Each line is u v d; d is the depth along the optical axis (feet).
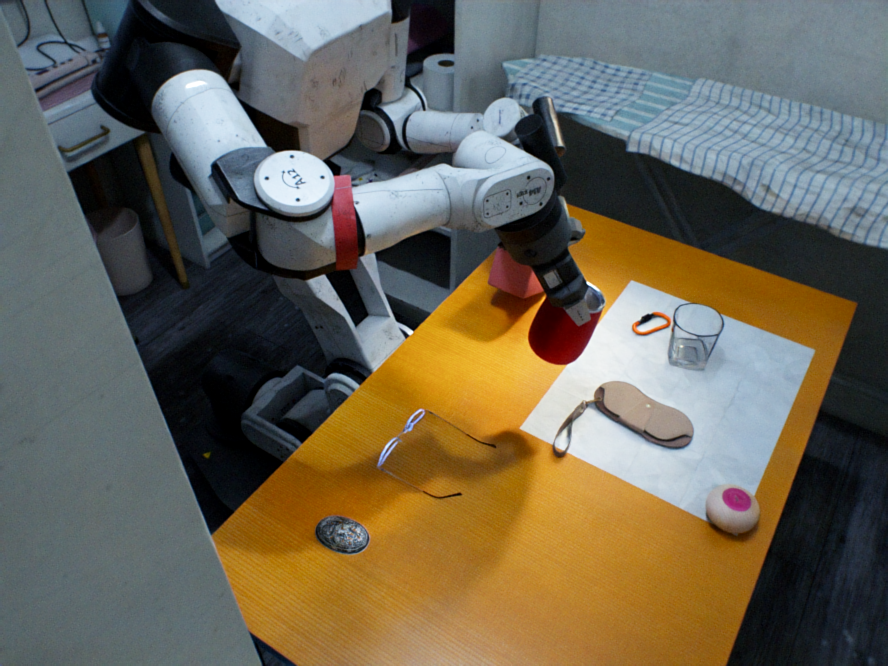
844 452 6.598
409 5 3.727
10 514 0.305
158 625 0.428
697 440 3.739
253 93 3.049
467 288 4.586
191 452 5.820
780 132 5.005
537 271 3.112
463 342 4.237
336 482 3.531
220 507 5.688
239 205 2.360
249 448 5.855
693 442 3.730
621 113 5.184
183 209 7.909
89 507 0.343
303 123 3.232
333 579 3.170
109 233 8.065
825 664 5.234
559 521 3.390
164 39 2.618
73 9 7.171
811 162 4.724
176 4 2.661
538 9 6.178
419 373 4.056
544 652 2.954
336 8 3.086
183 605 0.442
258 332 7.637
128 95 2.758
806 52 5.283
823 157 4.771
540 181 2.714
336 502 3.450
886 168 4.681
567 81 5.538
